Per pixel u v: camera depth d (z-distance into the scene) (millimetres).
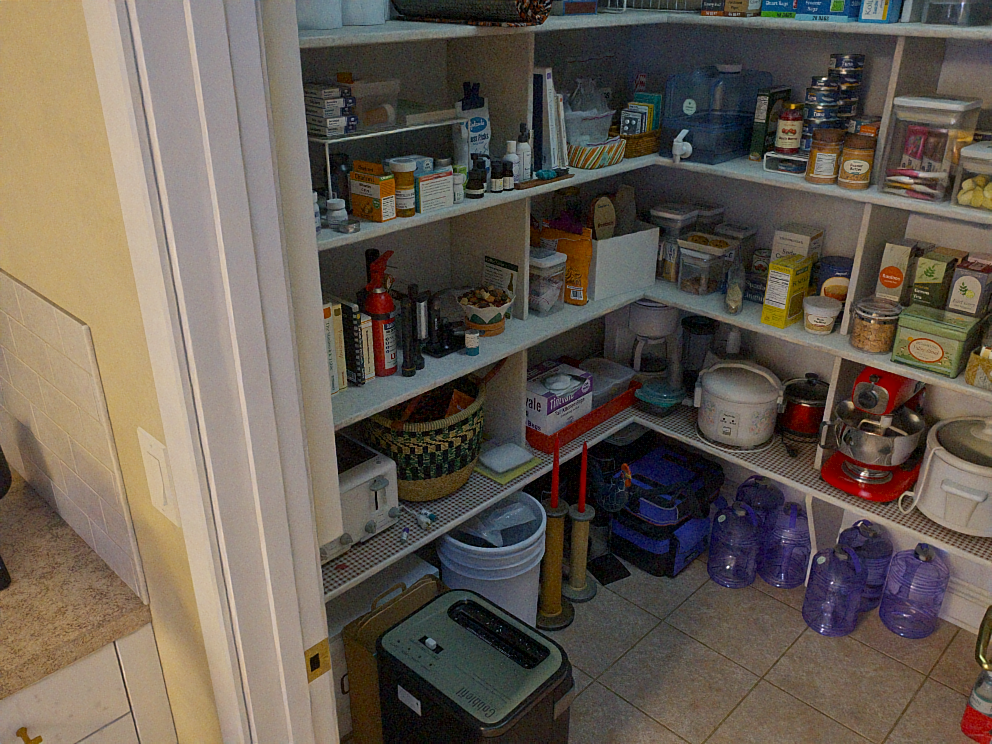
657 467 2828
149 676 1337
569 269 2374
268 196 894
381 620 2056
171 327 873
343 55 1978
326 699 1210
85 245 1006
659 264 2597
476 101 2045
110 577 1336
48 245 1099
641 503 2681
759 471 2415
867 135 2007
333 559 2030
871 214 2089
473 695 1688
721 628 2536
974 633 2522
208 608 1055
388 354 1967
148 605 1289
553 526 2407
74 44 852
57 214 1040
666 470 2811
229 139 831
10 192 1140
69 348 1146
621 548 2805
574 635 2507
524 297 2276
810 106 2144
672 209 2538
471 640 1825
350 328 1890
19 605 1277
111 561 1335
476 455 2263
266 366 945
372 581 2204
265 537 1021
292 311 976
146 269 862
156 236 832
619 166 2240
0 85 1038
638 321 2786
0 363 1436
